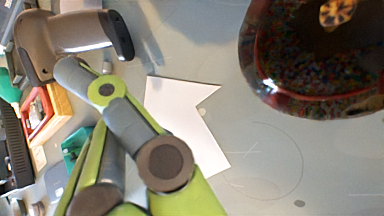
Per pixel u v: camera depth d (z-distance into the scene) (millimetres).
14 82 408
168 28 193
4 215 686
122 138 70
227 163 168
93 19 196
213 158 176
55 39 226
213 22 165
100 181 59
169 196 55
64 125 347
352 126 119
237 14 153
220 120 169
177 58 190
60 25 215
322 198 131
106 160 68
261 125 150
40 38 224
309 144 133
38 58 233
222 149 171
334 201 127
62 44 227
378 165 113
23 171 441
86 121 302
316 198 133
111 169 65
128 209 53
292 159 139
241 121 159
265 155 150
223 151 170
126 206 54
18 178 430
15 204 550
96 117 284
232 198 169
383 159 112
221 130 170
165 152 62
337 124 123
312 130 131
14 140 448
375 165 114
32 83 248
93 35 205
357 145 118
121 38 201
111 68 245
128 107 73
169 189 58
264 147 150
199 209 53
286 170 142
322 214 132
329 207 129
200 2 170
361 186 119
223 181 173
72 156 303
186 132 191
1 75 414
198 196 56
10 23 376
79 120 314
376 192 115
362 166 118
